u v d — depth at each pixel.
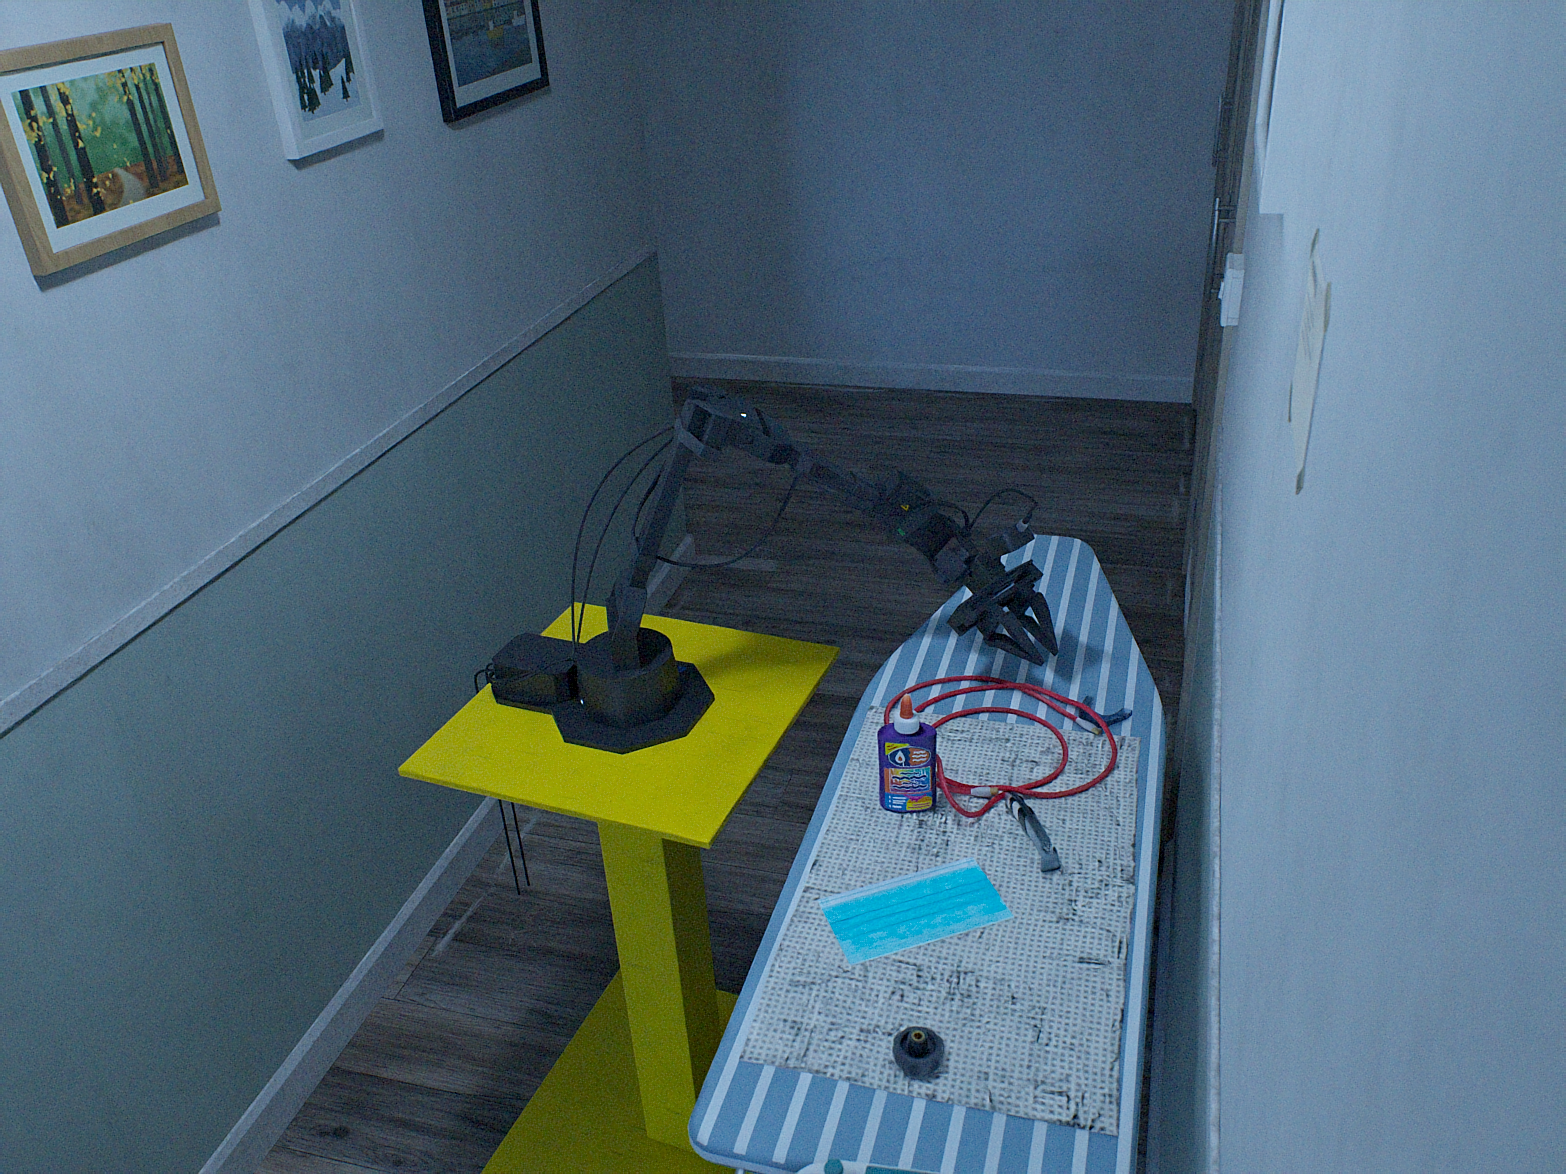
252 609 1.980
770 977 1.241
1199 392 4.483
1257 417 1.286
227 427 1.892
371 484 2.245
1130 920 1.281
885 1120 1.097
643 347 3.331
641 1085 2.027
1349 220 0.704
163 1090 1.896
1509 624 0.313
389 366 2.265
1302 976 0.606
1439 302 0.436
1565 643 0.270
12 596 1.567
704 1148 1.090
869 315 4.868
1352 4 0.802
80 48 1.564
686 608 3.583
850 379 5.000
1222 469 1.948
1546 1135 0.255
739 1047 1.172
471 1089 2.208
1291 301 1.023
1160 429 4.480
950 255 4.672
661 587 3.568
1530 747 0.287
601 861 2.691
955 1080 1.127
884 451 4.445
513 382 2.693
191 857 1.904
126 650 1.746
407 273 2.292
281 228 1.966
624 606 1.591
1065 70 4.269
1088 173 4.404
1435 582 0.399
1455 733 0.356
